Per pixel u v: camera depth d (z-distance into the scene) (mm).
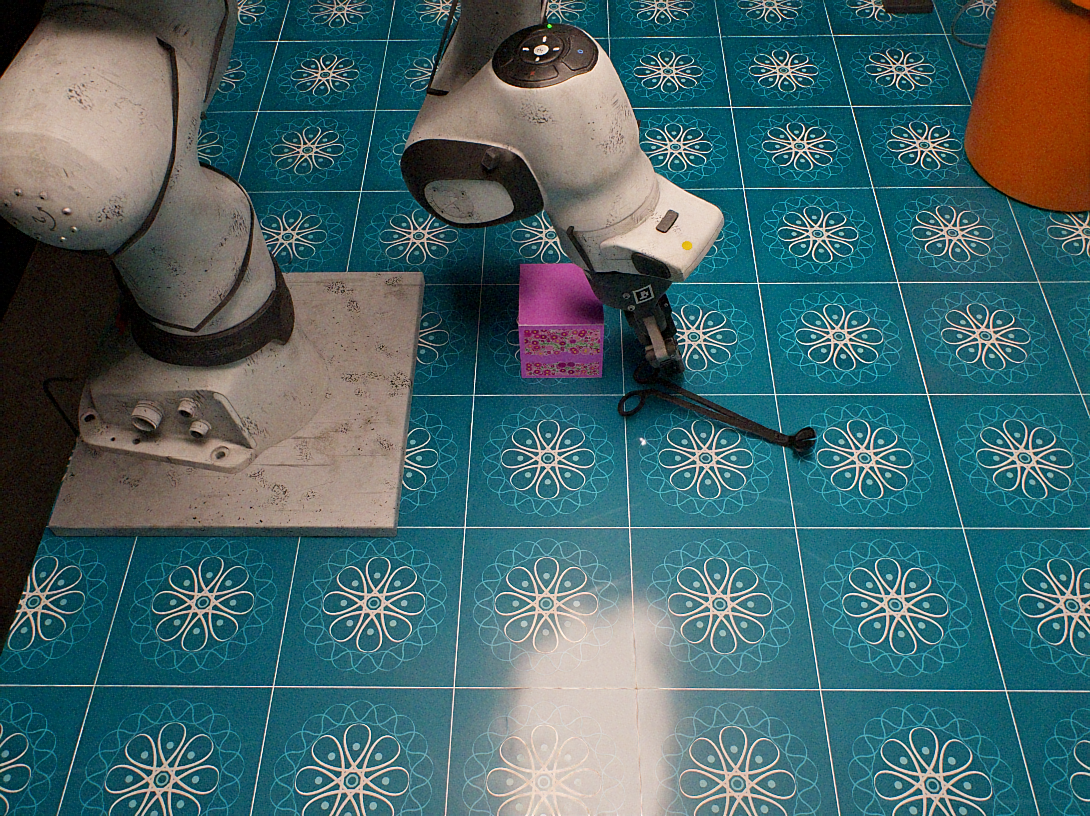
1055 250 1024
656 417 912
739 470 876
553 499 863
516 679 769
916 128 1141
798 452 886
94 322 2005
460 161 701
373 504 843
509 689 765
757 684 763
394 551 837
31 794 726
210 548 842
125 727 754
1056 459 876
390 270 1027
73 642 795
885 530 839
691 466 880
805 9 1284
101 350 854
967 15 1268
